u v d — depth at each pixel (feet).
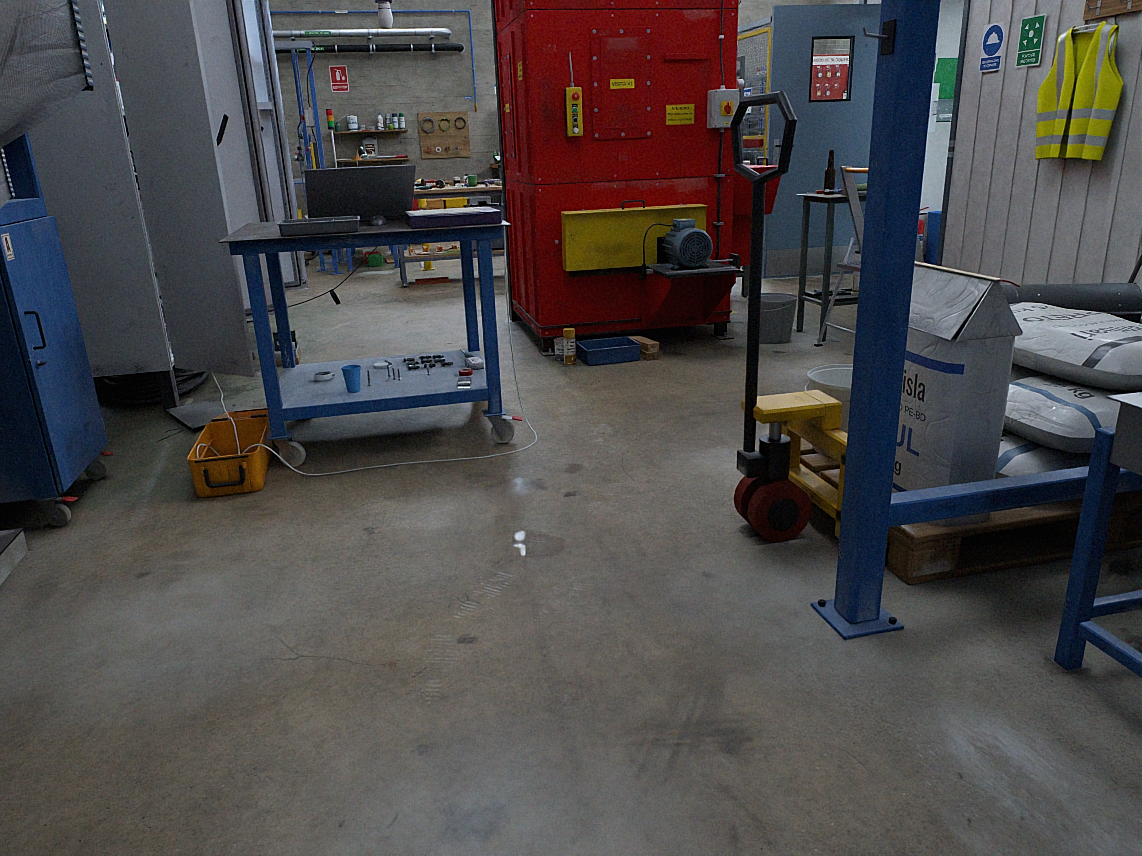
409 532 8.482
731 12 14.303
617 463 10.079
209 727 5.703
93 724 5.779
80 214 11.674
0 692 6.170
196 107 10.827
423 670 6.233
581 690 5.935
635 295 15.506
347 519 8.838
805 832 4.656
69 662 6.506
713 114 14.485
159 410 12.919
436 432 11.427
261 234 9.749
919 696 5.734
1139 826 4.608
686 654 6.301
